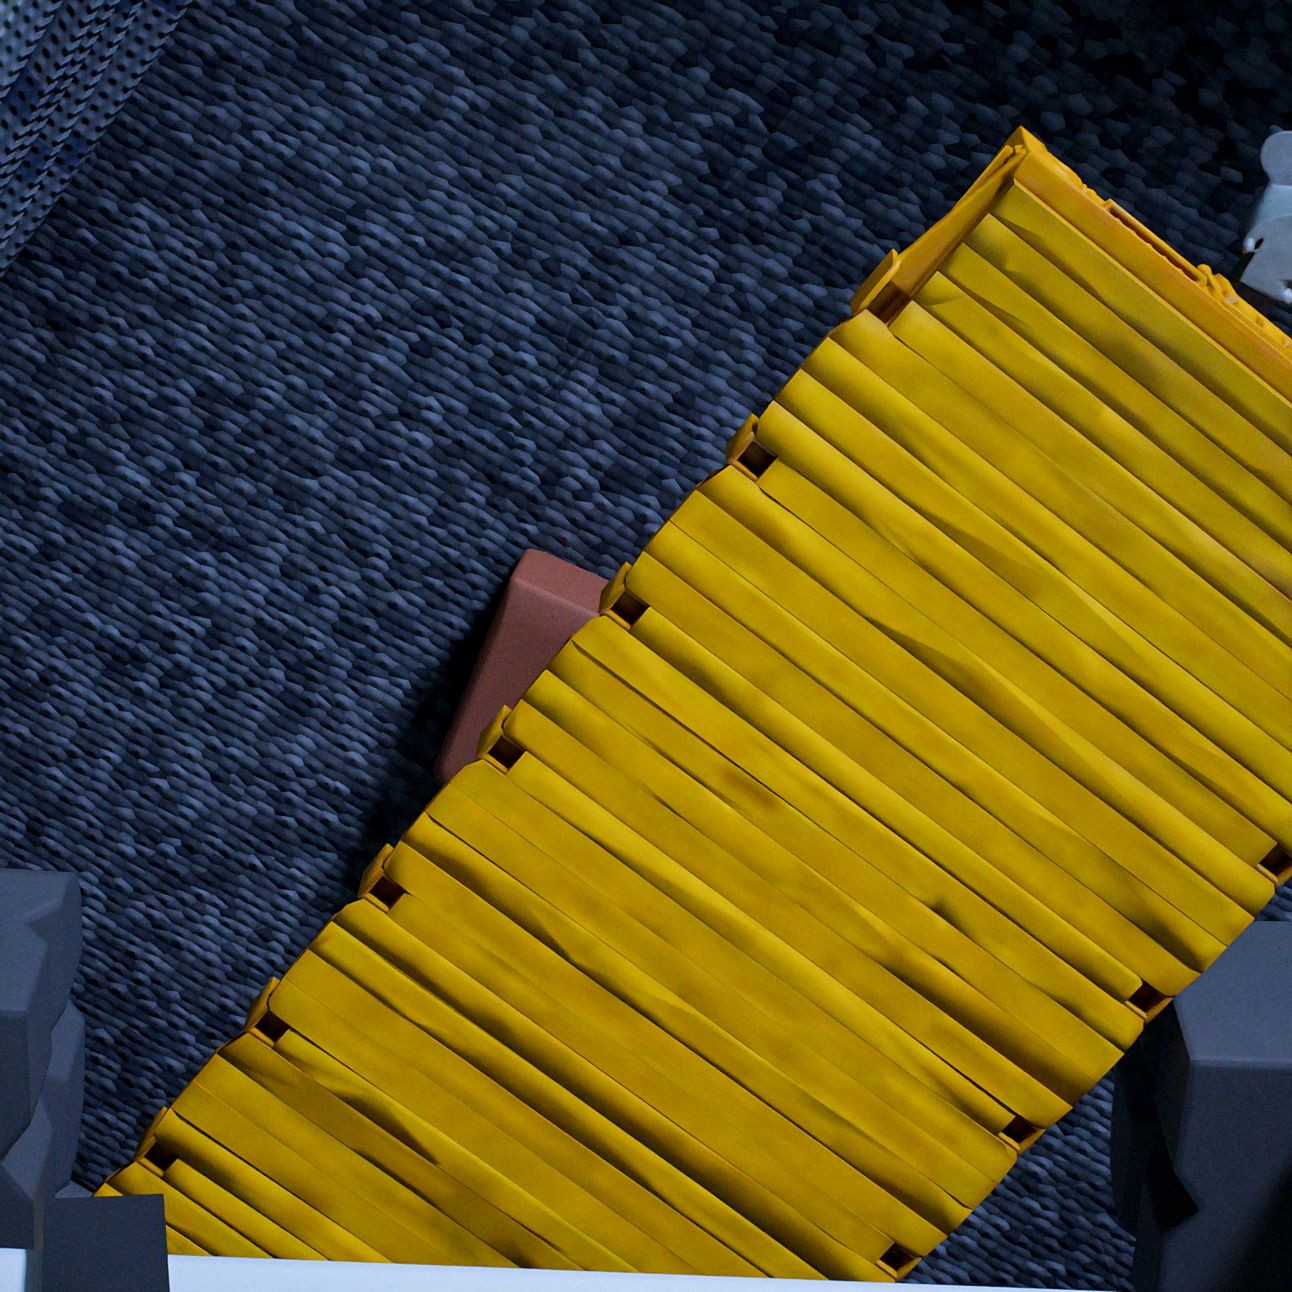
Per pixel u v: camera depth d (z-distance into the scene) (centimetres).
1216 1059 16.3
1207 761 16.2
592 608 39.5
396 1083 16.9
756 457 15.8
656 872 16.5
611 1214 17.2
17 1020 16.2
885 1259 17.3
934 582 15.9
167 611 41.8
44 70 37.8
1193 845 16.3
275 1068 16.9
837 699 16.1
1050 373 15.5
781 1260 17.2
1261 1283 16.9
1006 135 37.7
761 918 16.6
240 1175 17.2
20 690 42.6
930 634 16.0
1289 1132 16.5
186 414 40.8
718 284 38.9
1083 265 15.3
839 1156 17.0
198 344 40.5
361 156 39.2
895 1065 16.8
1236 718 16.1
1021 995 16.7
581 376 39.6
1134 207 37.7
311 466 40.7
